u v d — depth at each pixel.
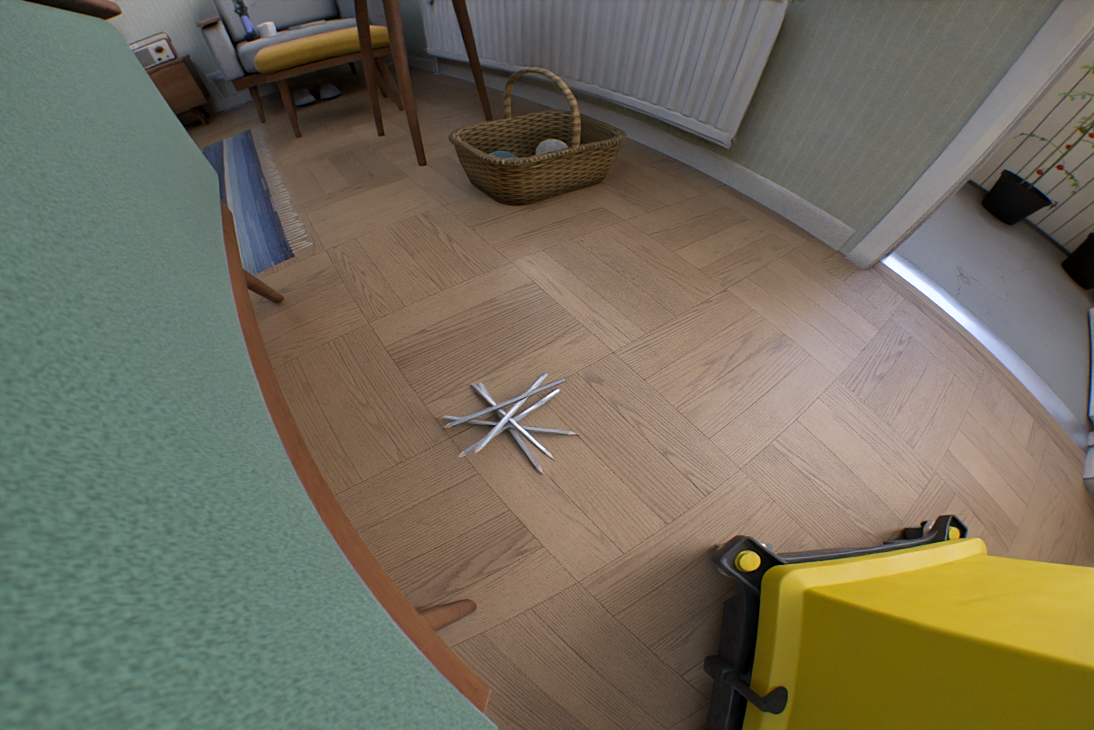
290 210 0.763
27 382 0.051
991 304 0.672
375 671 0.091
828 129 0.562
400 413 0.486
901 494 0.415
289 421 0.255
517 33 0.886
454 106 1.159
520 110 1.125
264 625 0.073
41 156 0.071
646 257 0.675
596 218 0.740
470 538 0.395
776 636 0.219
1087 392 0.511
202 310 0.184
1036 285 0.756
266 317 0.575
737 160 0.790
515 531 0.403
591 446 0.469
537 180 0.688
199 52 1.084
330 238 0.696
